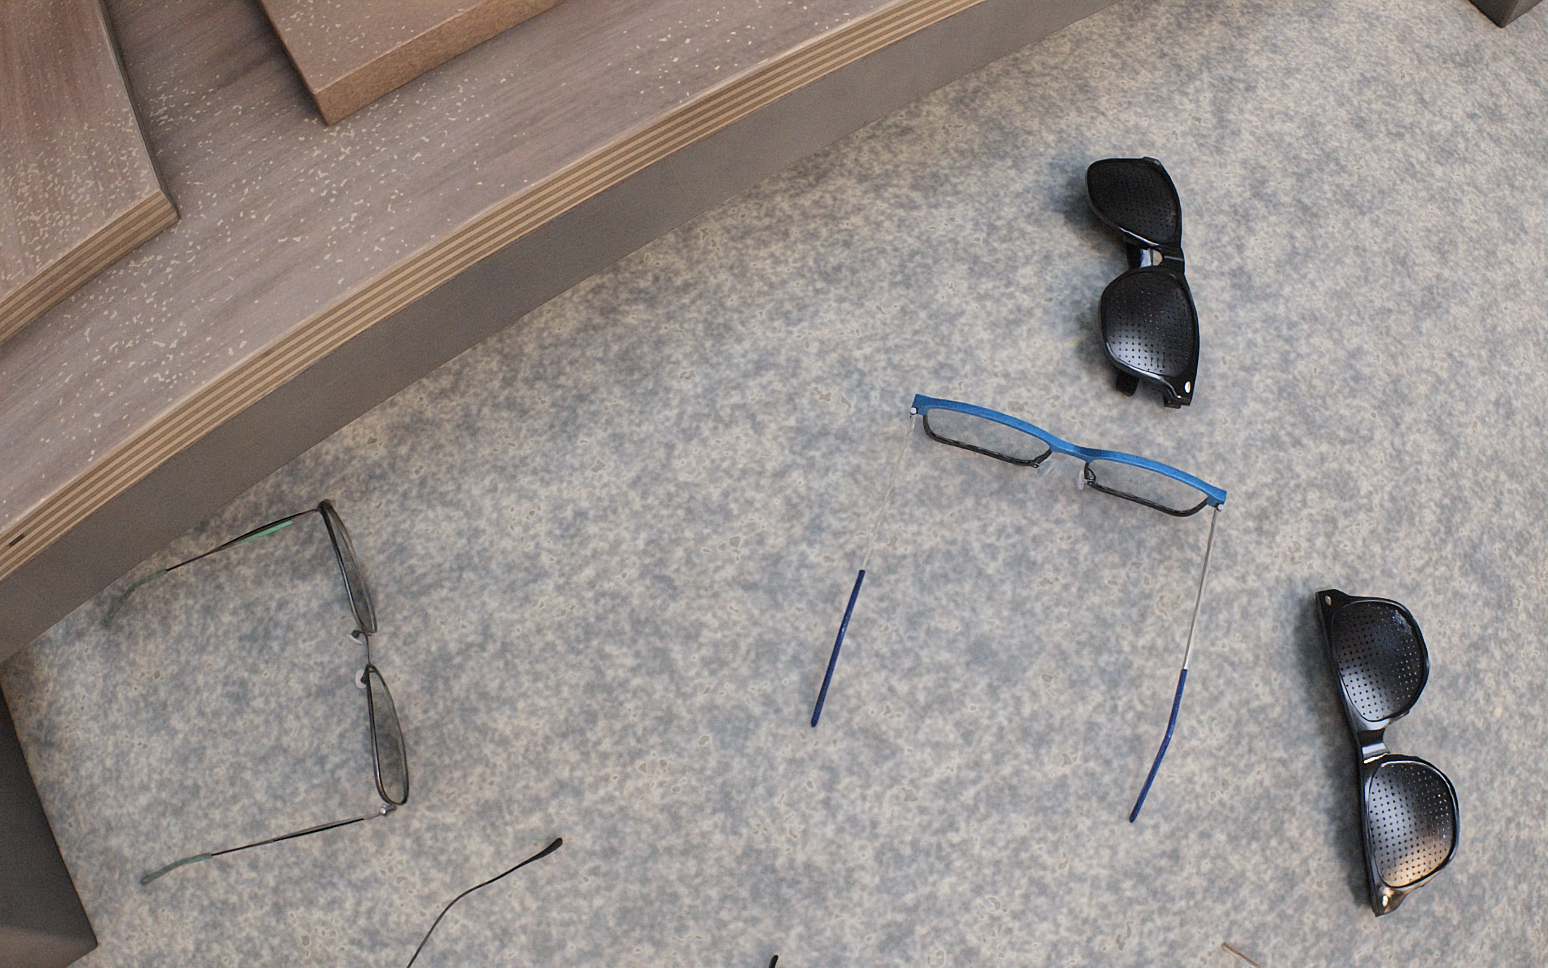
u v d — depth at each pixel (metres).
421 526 0.484
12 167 0.330
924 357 0.519
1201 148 0.577
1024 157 0.571
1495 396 0.511
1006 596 0.469
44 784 0.426
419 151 0.345
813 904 0.415
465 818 0.429
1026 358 0.518
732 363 0.518
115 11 0.390
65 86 0.346
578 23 0.369
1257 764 0.435
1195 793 0.431
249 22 0.379
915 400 0.471
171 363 0.312
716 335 0.524
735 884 0.419
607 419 0.506
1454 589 0.466
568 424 0.505
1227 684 0.451
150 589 0.469
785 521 0.484
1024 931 0.409
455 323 0.366
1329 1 0.639
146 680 0.450
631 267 0.541
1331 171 0.573
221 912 0.407
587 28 0.368
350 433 0.504
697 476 0.494
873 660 0.458
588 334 0.525
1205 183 0.566
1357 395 0.511
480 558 0.477
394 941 0.406
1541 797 0.420
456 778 0.436
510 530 0.483
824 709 0.449
